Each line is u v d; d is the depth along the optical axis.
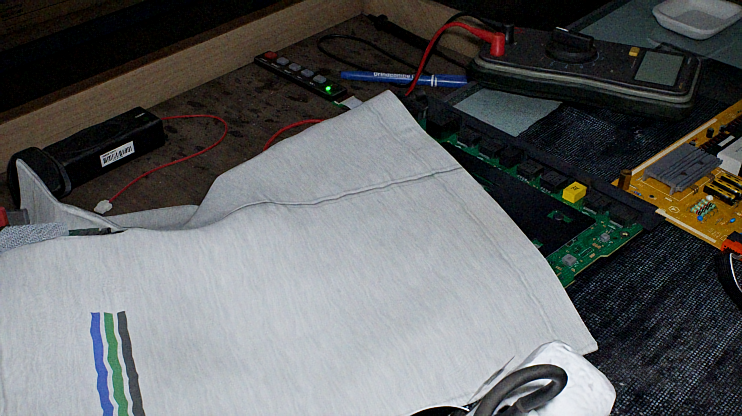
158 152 0.814
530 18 2.735
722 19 0.873
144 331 0.501
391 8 1.030
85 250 0.511
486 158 0.658
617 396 0.482
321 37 1.001
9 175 0.712
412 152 0.645
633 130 0.701
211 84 0.917
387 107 0.692
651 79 0.701
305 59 0.966
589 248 0.572
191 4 2.746
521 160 0.658
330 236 0.562
